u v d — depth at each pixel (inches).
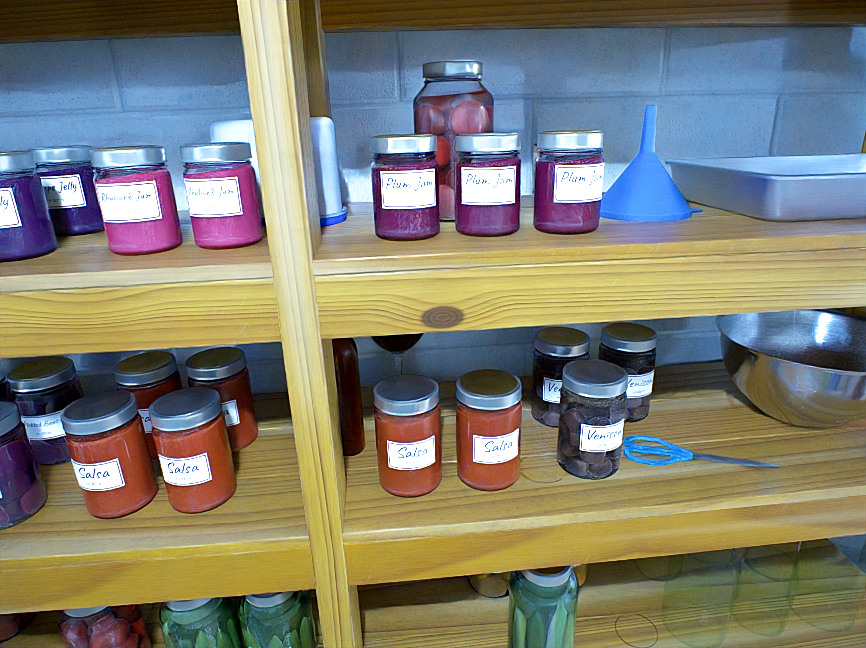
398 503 25.73
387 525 24.35
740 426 30.99
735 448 29.00
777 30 32.43
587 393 25.30
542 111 32.83
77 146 24.86
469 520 24.50
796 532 26.45
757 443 29.36
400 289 20.37
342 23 28.18
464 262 20.19
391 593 35.89
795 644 31.36
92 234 25.79
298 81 18.54
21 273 19.17
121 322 19.85
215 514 25.33
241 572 24.24
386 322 20.77
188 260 20.18
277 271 19.65
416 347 37.48
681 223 24.01
